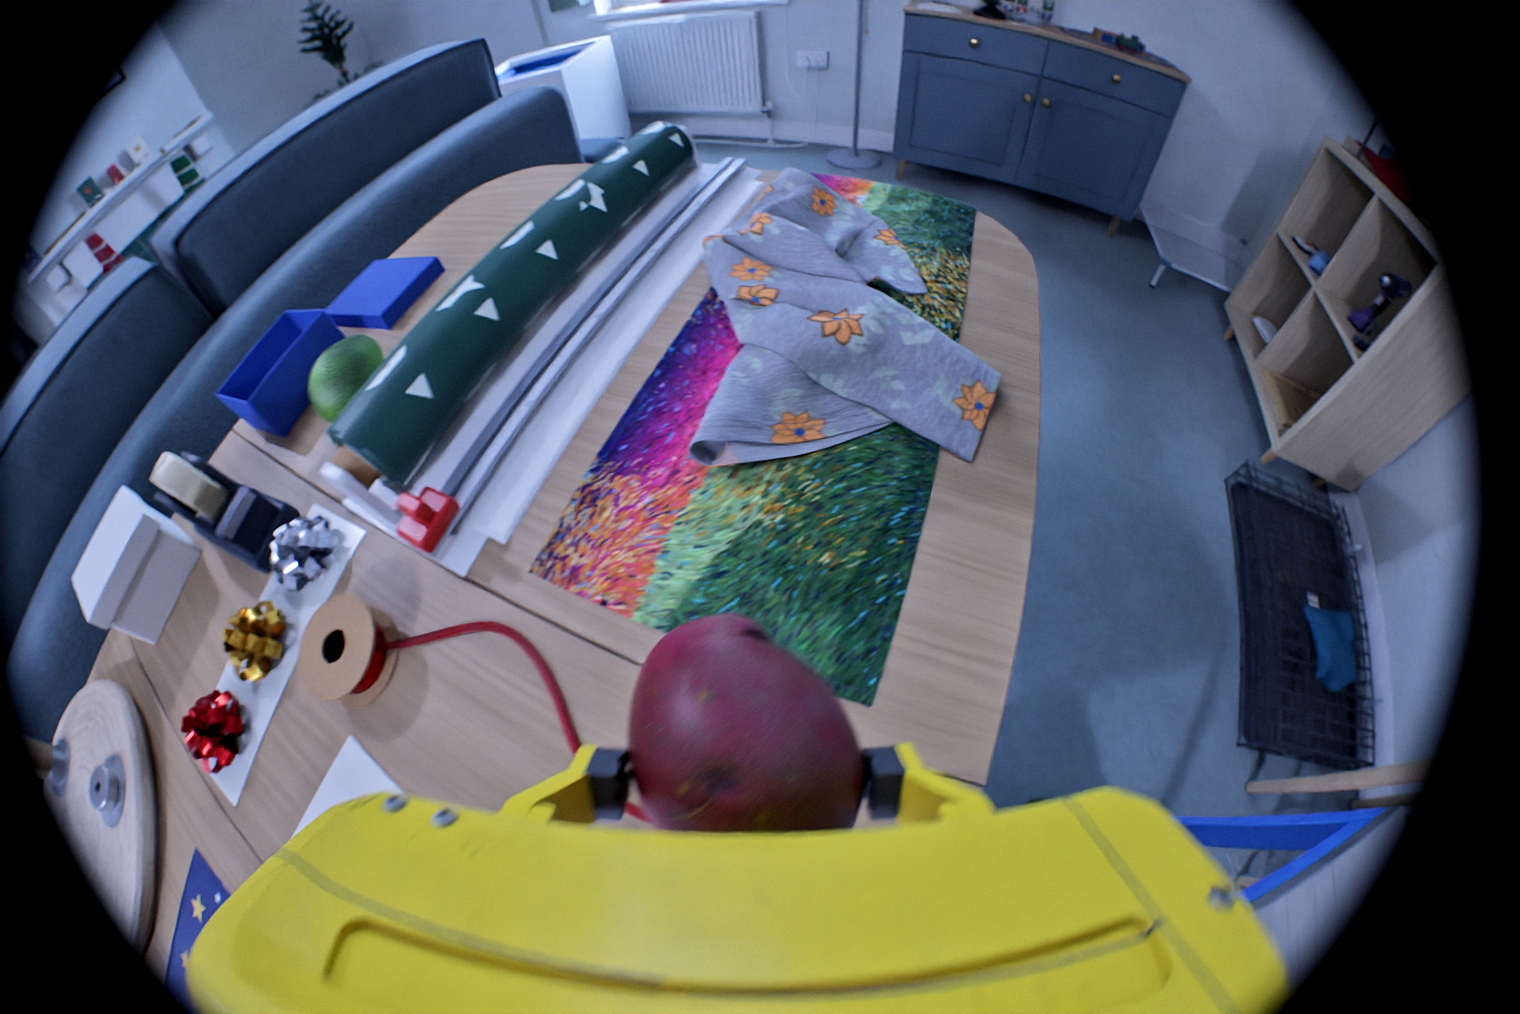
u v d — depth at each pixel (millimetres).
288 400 387
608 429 347
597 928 66
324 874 63
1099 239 1654
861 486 304
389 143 655
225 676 266
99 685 238
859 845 86
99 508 318
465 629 276
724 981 56
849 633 259
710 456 318
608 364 378
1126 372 1268
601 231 425
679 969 59
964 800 106
